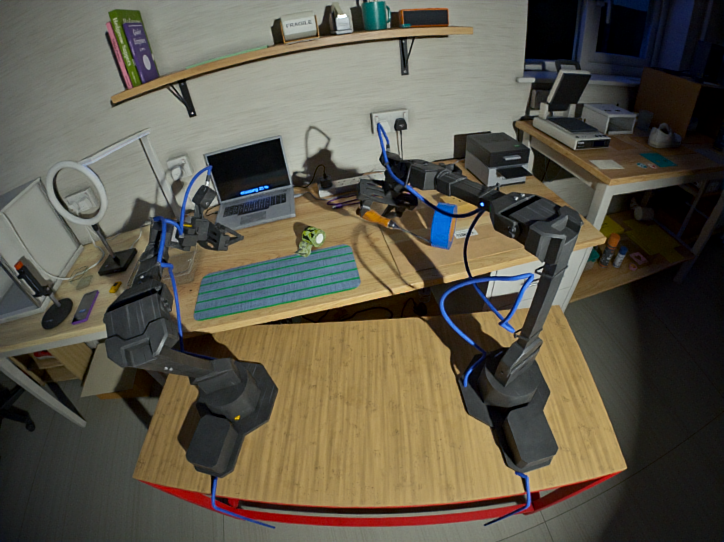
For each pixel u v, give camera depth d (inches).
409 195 30.60
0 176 38.41
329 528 39.73
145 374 59.18
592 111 47.67
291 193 50.74
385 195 29.37
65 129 38.14
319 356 32.27
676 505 31.40
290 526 40.19
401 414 26.83
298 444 25.66
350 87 45.48
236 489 22.87
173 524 39.99
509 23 41.38
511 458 22.19
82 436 51.33
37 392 43.18
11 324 36.32
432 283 34.55
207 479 23.51
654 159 38.63
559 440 22.68
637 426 42.40
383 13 34.28
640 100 49.75
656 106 46.50
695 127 46.73
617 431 42.82
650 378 47.96
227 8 34.42
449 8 39.21
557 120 44.54
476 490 21.15
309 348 33.11
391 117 48.54
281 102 45.00
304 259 38.83
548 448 20.67
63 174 42.43
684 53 45.61
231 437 25.20
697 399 42.21
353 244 40.03
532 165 55.30
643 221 67.36
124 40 28.05
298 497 22.27
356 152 52.85
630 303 61.50
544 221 16.13
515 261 35.00
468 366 29.04
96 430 52.49
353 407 27.83
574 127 42.03
